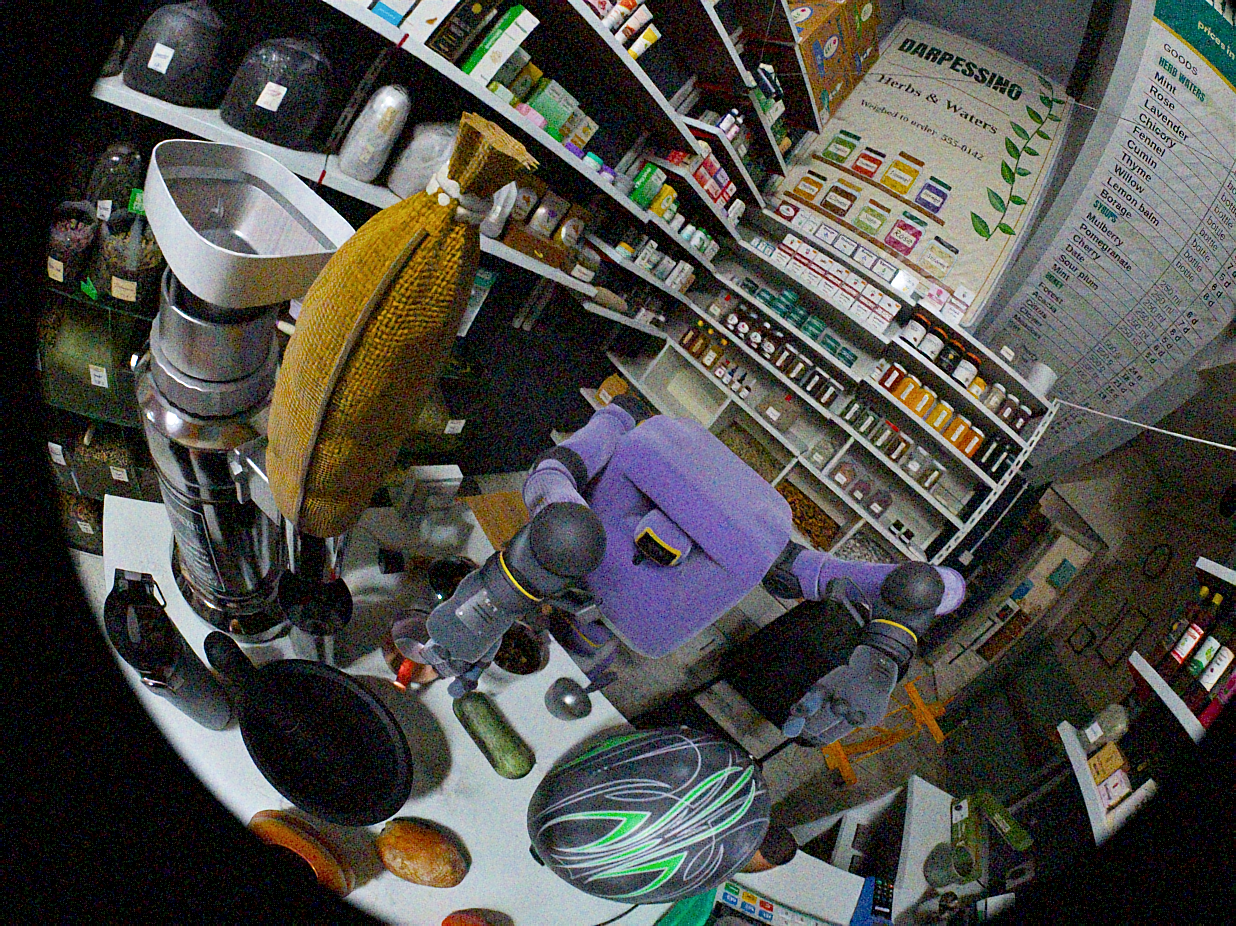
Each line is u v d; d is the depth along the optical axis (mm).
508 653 441
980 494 2202
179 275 73
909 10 1807
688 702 837
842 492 1466
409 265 109
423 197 117
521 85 874
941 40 1715
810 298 1864
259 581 192
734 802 197
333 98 567
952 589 348
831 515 1719
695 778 220
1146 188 638
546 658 483
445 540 561
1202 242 472
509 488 2043
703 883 107
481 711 303
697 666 1593
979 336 1839
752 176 1607
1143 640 627
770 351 1735
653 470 699
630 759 240
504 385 1715
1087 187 889
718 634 1551
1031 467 1906
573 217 1339
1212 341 542
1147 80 390
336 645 215
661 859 126
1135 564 1137
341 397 104
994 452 1224
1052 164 1361
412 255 109
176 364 98
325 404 100
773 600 1481
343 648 237
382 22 400
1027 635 1725
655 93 973
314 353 96
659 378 2102
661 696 1349
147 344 88
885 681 239
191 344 104
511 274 1383
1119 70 480
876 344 1654
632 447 725
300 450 107
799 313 1701
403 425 145
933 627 3274
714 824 168
